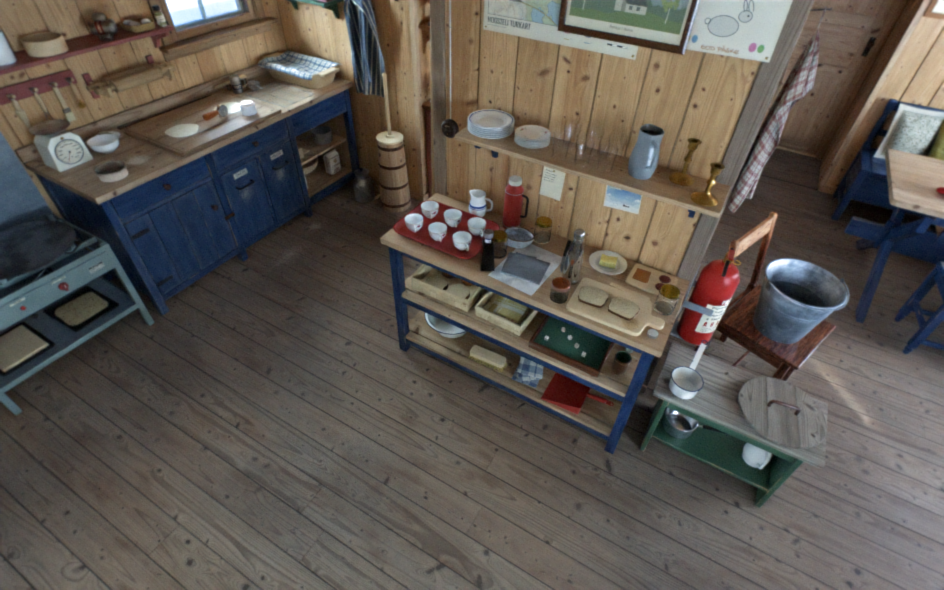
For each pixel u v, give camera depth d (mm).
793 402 2005
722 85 1617
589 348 2225
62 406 2430
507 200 2213
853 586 1953
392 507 2121
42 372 2574
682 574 1964
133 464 2223
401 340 2709
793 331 2212
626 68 1736
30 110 2509
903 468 2335
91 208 2515
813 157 4670
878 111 3712
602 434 2299
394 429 2398
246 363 2661
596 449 2355
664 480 2252
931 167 2991
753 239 2306
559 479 2238
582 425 2336
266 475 2206
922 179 2877
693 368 2064
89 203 2488
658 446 2378
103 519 2045
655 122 1792
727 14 1501
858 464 2343
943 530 2127
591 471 2272
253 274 3190
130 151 2667
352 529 2048
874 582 1966
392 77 3363
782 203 4045
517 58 1926
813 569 1994
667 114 1755
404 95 3397
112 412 2414
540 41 1833
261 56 3535
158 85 3000
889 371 2770
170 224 2736
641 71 1719
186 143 2709
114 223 2471
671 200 1705
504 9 1829
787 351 2256
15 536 1985
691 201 1696
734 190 1787
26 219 2634
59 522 2030
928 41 3362
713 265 2035
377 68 3372
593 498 2179
